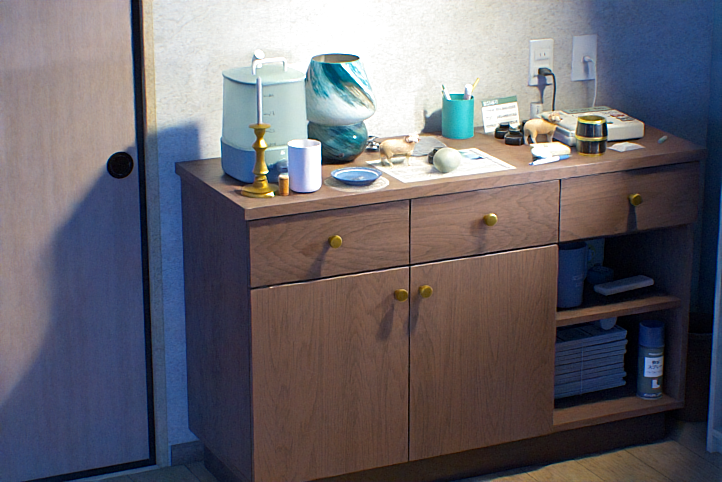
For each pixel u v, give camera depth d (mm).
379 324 4690
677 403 5166
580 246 5050
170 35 4741
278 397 4628
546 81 5220
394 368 4743
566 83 5256
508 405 4916
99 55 4697
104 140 4763
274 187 4557
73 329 4867
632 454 5137
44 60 4643
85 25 4662
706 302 5612
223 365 4744
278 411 4639
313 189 4560
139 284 4909
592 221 4869
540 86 5224
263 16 4830
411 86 5059
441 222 4684
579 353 5170
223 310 4692
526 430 4962
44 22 4617
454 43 5078
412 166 4783
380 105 5037
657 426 5210
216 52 4804
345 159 4797
